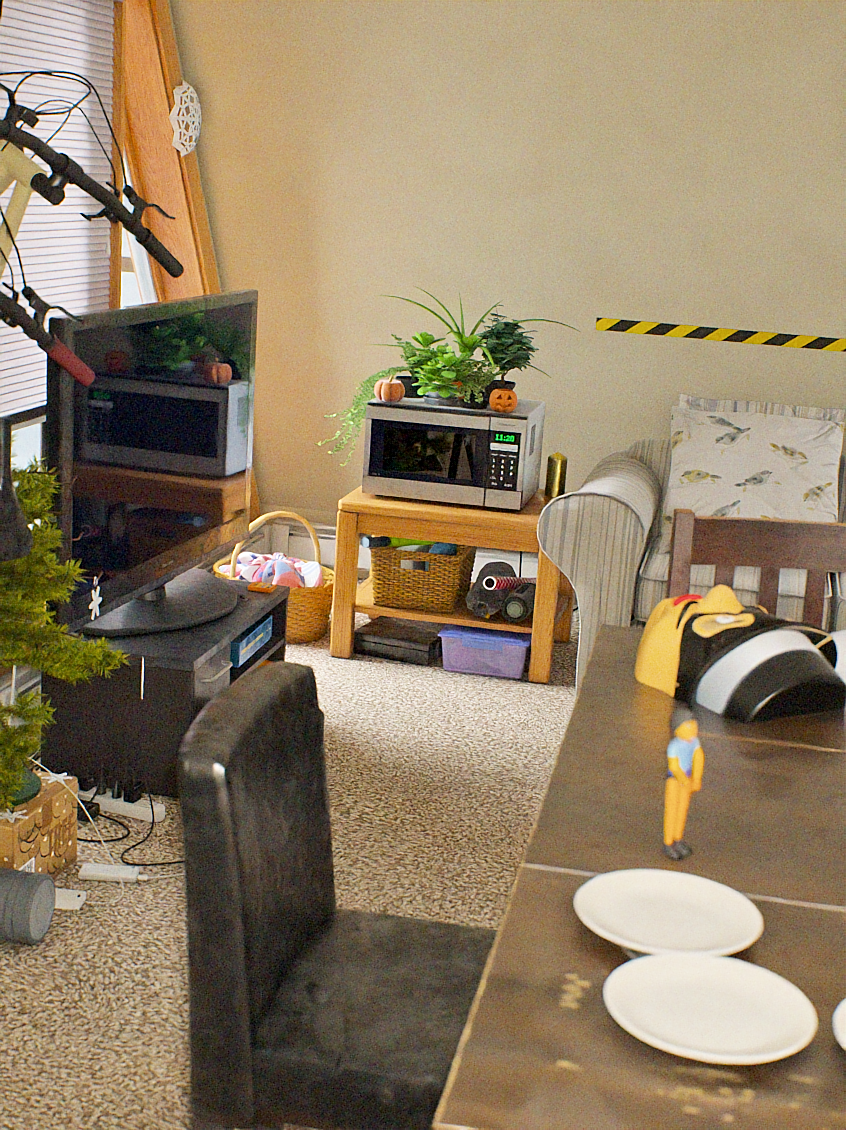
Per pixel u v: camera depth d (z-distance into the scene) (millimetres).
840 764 1900
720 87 4667
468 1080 1188
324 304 5550
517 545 5050
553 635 5108
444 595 5197
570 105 4812
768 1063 1238
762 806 1754
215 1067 1743
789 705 2037
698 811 1728
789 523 2624
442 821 3992
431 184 5114
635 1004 1295
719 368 5375
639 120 4797
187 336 4307
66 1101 2719
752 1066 1232
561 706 4920
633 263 5157
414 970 1935
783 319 5183
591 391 5563
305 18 4801
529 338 5165
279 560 5329
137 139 5044
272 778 1865
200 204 5256
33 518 3319
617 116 4804
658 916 1457
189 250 5309
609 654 2282
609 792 1765
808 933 1460
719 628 2089
